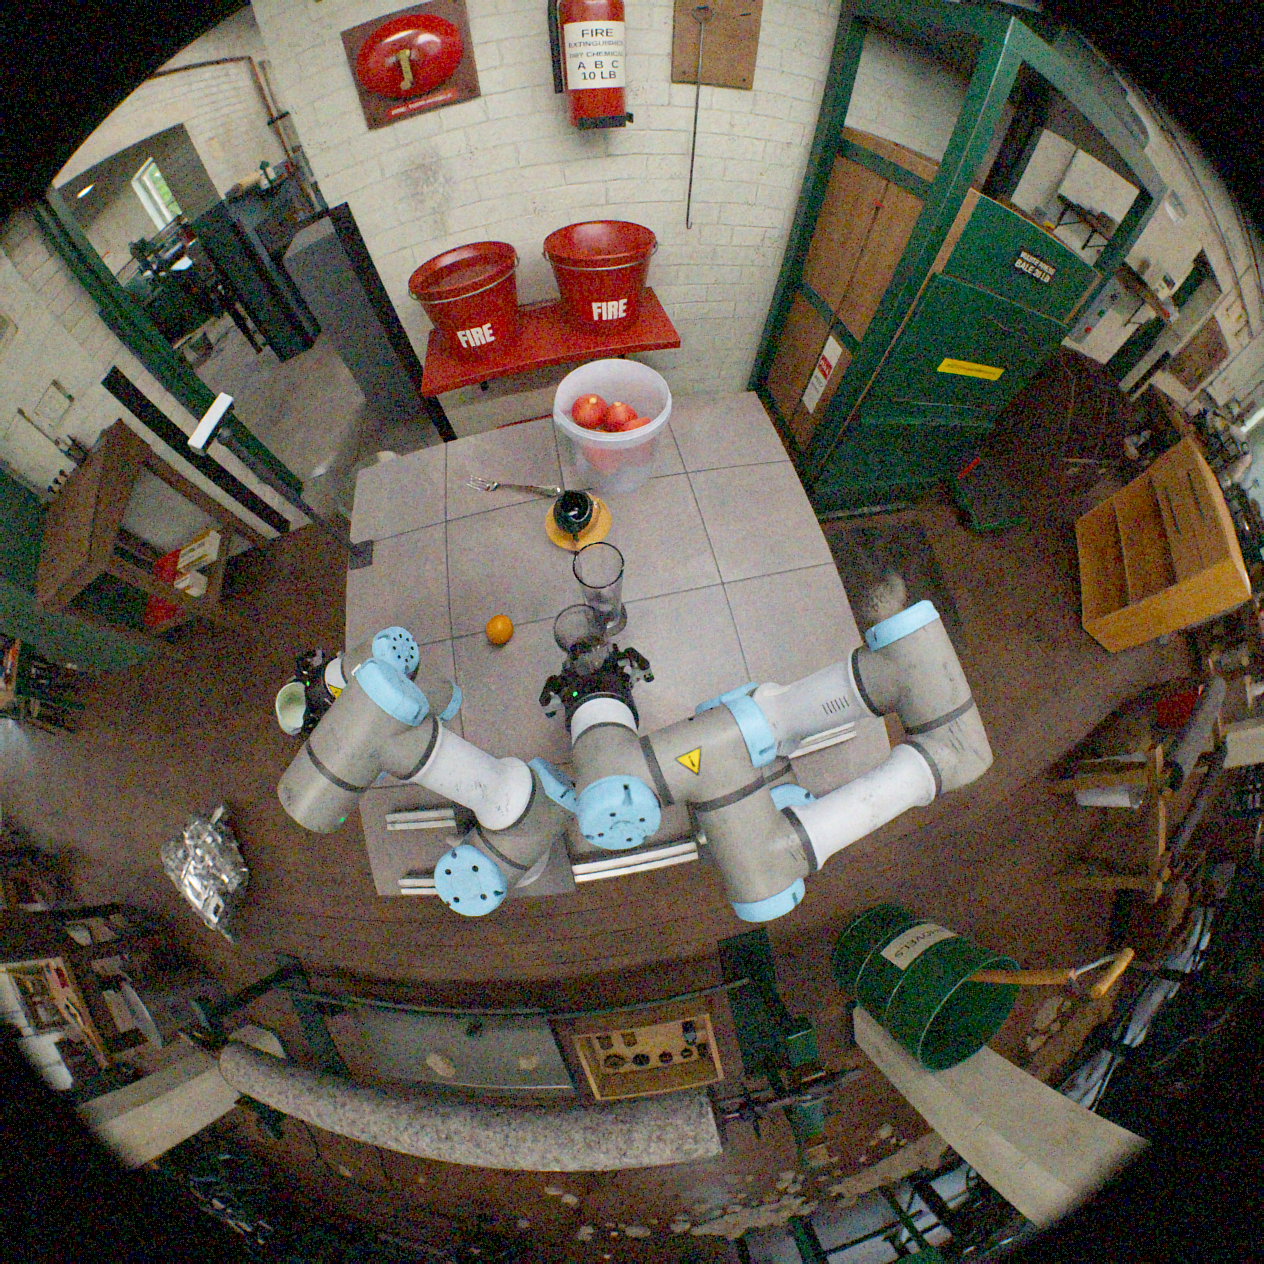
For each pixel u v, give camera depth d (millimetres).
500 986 1103
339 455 1786
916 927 913
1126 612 1137
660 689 716
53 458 471
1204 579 616
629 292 827
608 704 391
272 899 1140
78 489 555
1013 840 1189
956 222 388
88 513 552
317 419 1888
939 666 294
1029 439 1435
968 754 271
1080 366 1150
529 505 826
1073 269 372
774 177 681
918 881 1185
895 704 330
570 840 641
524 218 748
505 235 784
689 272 1008
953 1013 672
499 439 882
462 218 697
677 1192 660
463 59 266
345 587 1560
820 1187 572
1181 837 502
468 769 380
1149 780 696
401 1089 871
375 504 839
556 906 1211
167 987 599
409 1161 656
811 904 1191
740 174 679
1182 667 1350
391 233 664
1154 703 1299
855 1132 739
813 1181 607
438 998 1068
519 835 432
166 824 1178
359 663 450
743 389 1572
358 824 1277
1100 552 1583
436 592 772
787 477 846
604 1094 843
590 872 602
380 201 564
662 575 778
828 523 1628
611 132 544
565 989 1107
